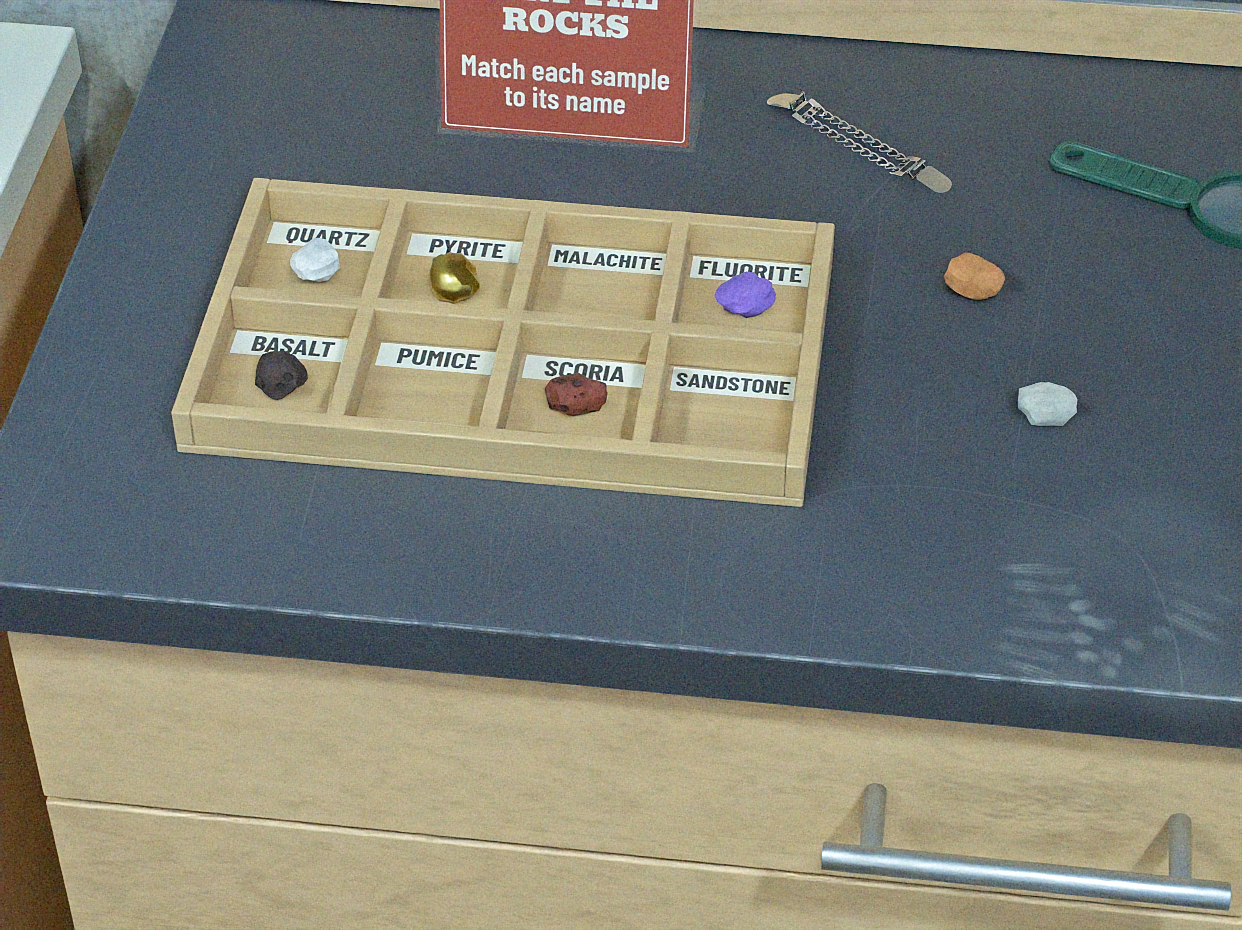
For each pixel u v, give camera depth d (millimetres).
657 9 1354
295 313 1288
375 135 1406
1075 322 1306
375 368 1280
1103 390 1274
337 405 1235
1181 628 1173
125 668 1246
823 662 1163
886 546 1207
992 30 1442
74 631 1210
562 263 1329
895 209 1364
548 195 1373
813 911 1301
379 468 1240
